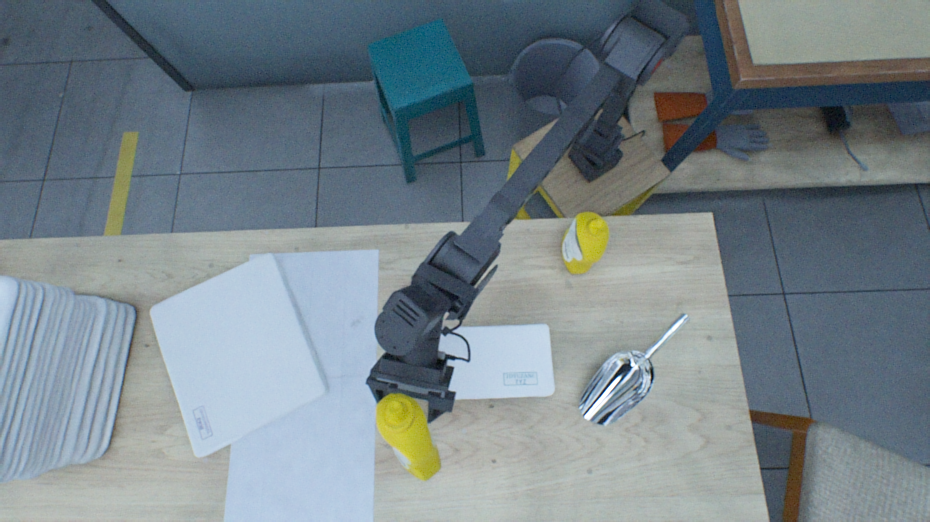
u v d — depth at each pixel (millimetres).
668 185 1525
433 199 1782
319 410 858
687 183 1524
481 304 899
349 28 1638
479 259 529
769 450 1500
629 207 1346
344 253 938
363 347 886
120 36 2050
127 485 836
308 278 927
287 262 938
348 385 868
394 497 814
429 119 1876
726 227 1706
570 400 845
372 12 1568
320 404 861
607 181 1142
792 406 1533
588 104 588
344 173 1826
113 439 859
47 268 955
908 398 1525
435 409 605
